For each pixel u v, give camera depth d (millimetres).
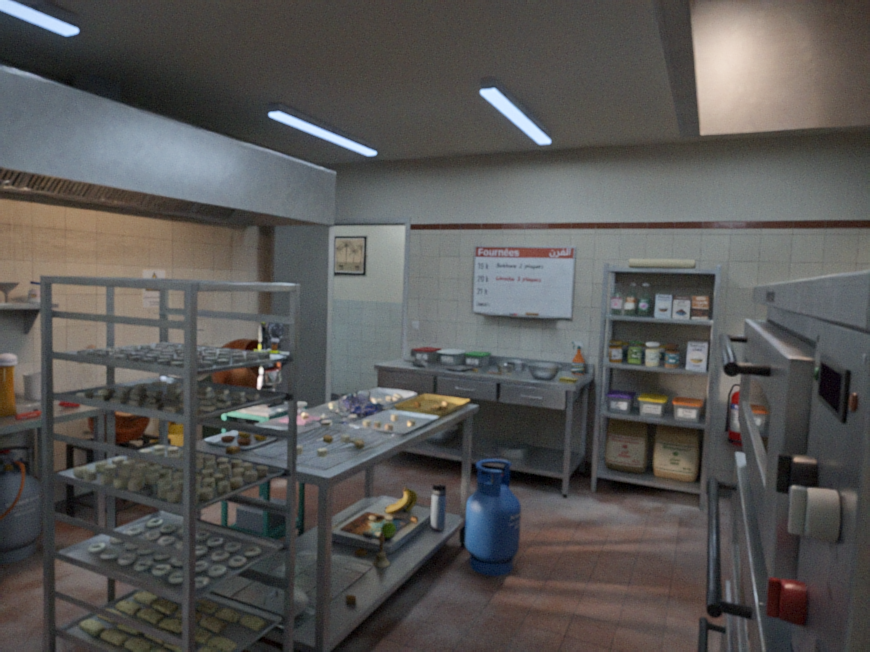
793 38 1483
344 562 2899
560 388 4339
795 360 663
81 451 3852
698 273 4173
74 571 3071
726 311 4485
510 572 3231
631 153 4714
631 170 4721
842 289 497
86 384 3854
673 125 4092
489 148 4992
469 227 5323
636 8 2406
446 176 5392
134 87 3685
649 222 4683
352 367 7406
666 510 4224
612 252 4813
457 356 5316
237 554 1983
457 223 5370
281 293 5267
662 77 3176
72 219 3702
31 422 2952
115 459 2026
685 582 3191
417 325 5582
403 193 5585
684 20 913
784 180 4284
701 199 4519
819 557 540
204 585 1759
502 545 3151
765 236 4352
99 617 2031
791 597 586
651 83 3275
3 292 3274
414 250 5566
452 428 5258
